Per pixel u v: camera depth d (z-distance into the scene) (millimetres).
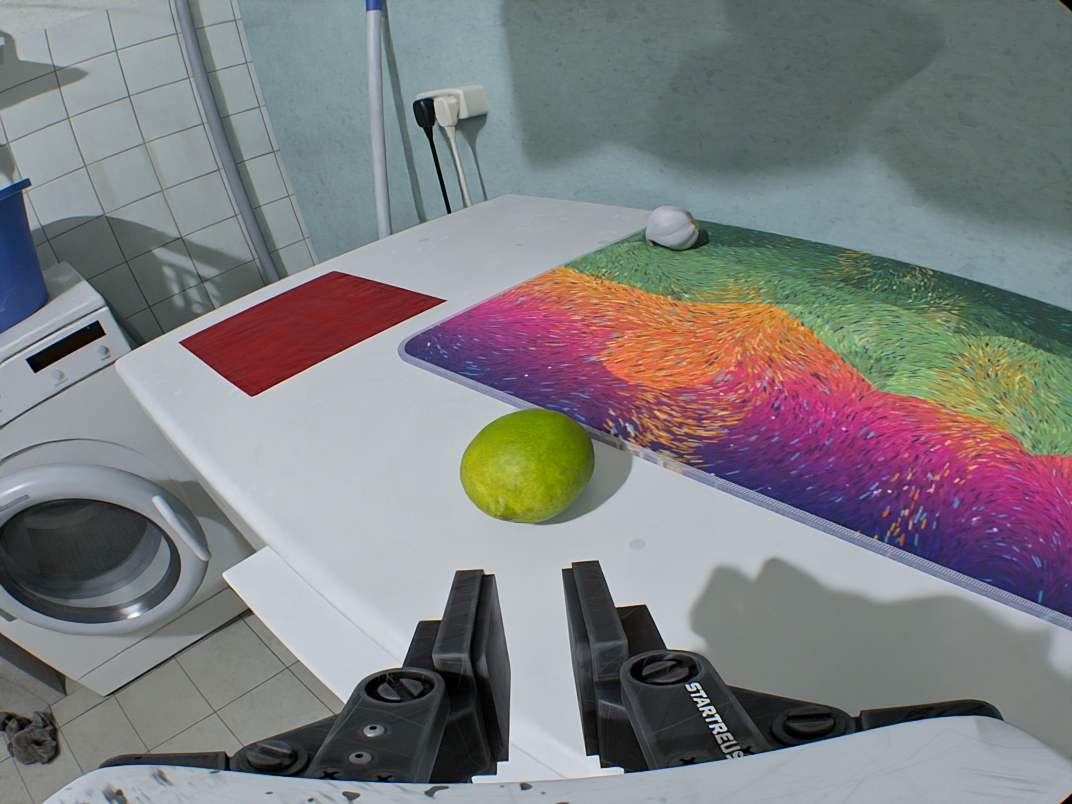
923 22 384
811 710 62
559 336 436
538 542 282
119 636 979
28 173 957
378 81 890
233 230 1406
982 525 235
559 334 439
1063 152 375
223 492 350
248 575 305
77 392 793
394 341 473
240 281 1485
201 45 1078
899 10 391
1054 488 240
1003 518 235
